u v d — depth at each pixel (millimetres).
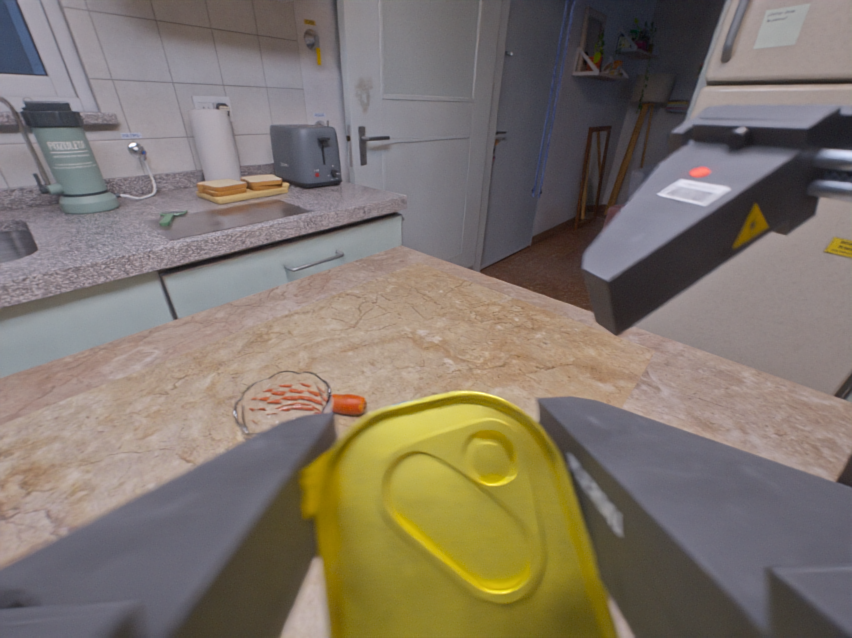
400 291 833
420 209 1921
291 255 945
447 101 1790
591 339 674
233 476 71
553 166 3212
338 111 1518
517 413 84
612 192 4310
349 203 1047
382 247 1181
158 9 1013
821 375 1019
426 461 84
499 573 75
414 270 940
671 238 104
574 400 99
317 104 1442
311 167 1182
